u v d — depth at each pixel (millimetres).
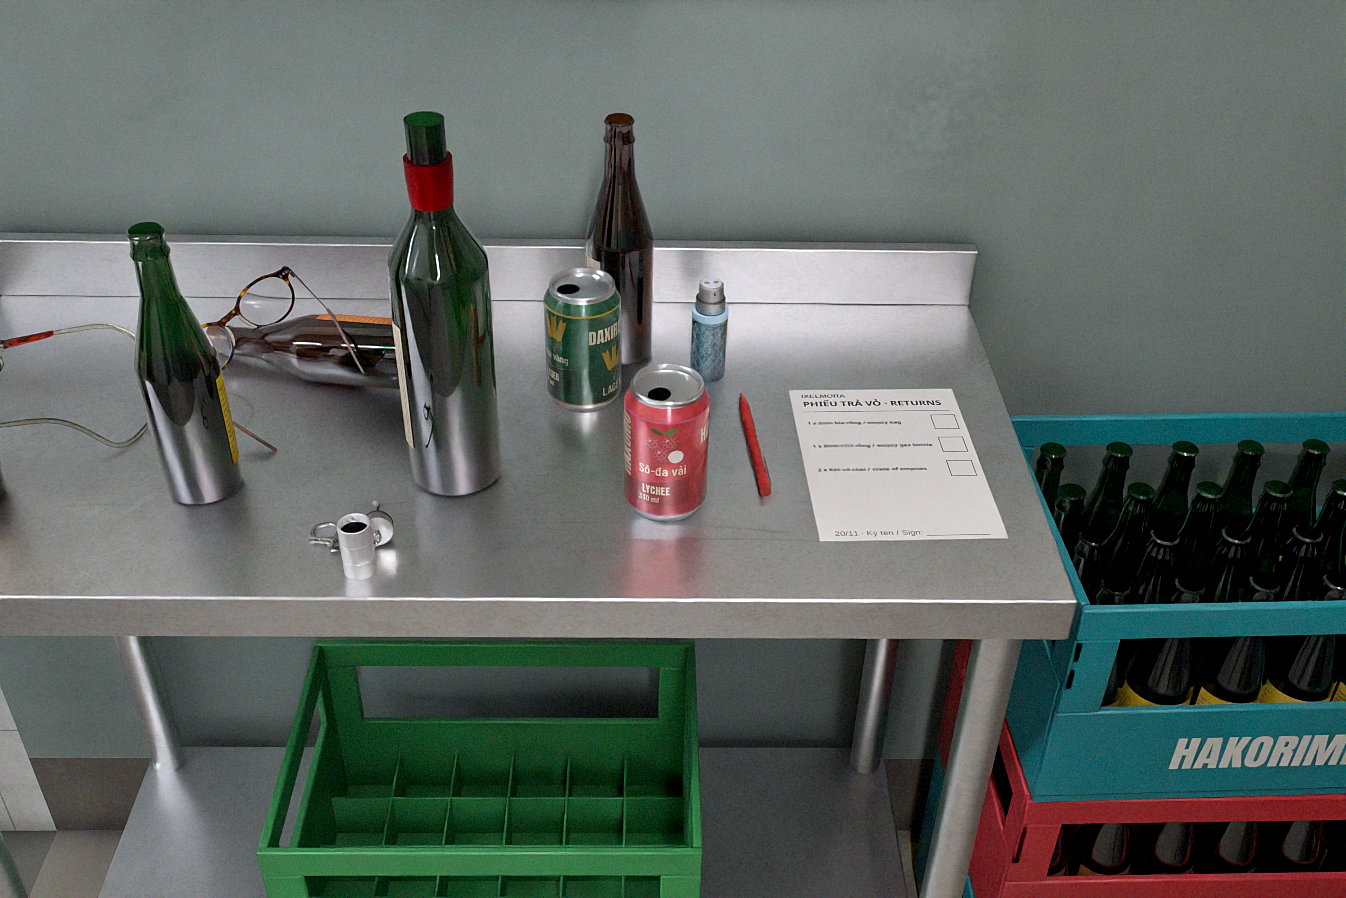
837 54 1226
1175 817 1318
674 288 1334
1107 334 1407
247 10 1193
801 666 1688
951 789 1173
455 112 1252
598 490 1100
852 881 1576
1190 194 1314
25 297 1325
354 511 1072
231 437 1065
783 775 1700
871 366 1258
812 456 1143
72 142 1263
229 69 1225
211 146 1268
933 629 1019
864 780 1697
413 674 1685
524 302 1338
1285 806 1314
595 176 1293
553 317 1132
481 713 1728
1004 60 1232
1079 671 1188
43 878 1790
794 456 1143
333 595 993
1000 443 1164
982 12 1206
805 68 1233
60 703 1704
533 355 1261
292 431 1156
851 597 1004
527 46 1217
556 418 1180
